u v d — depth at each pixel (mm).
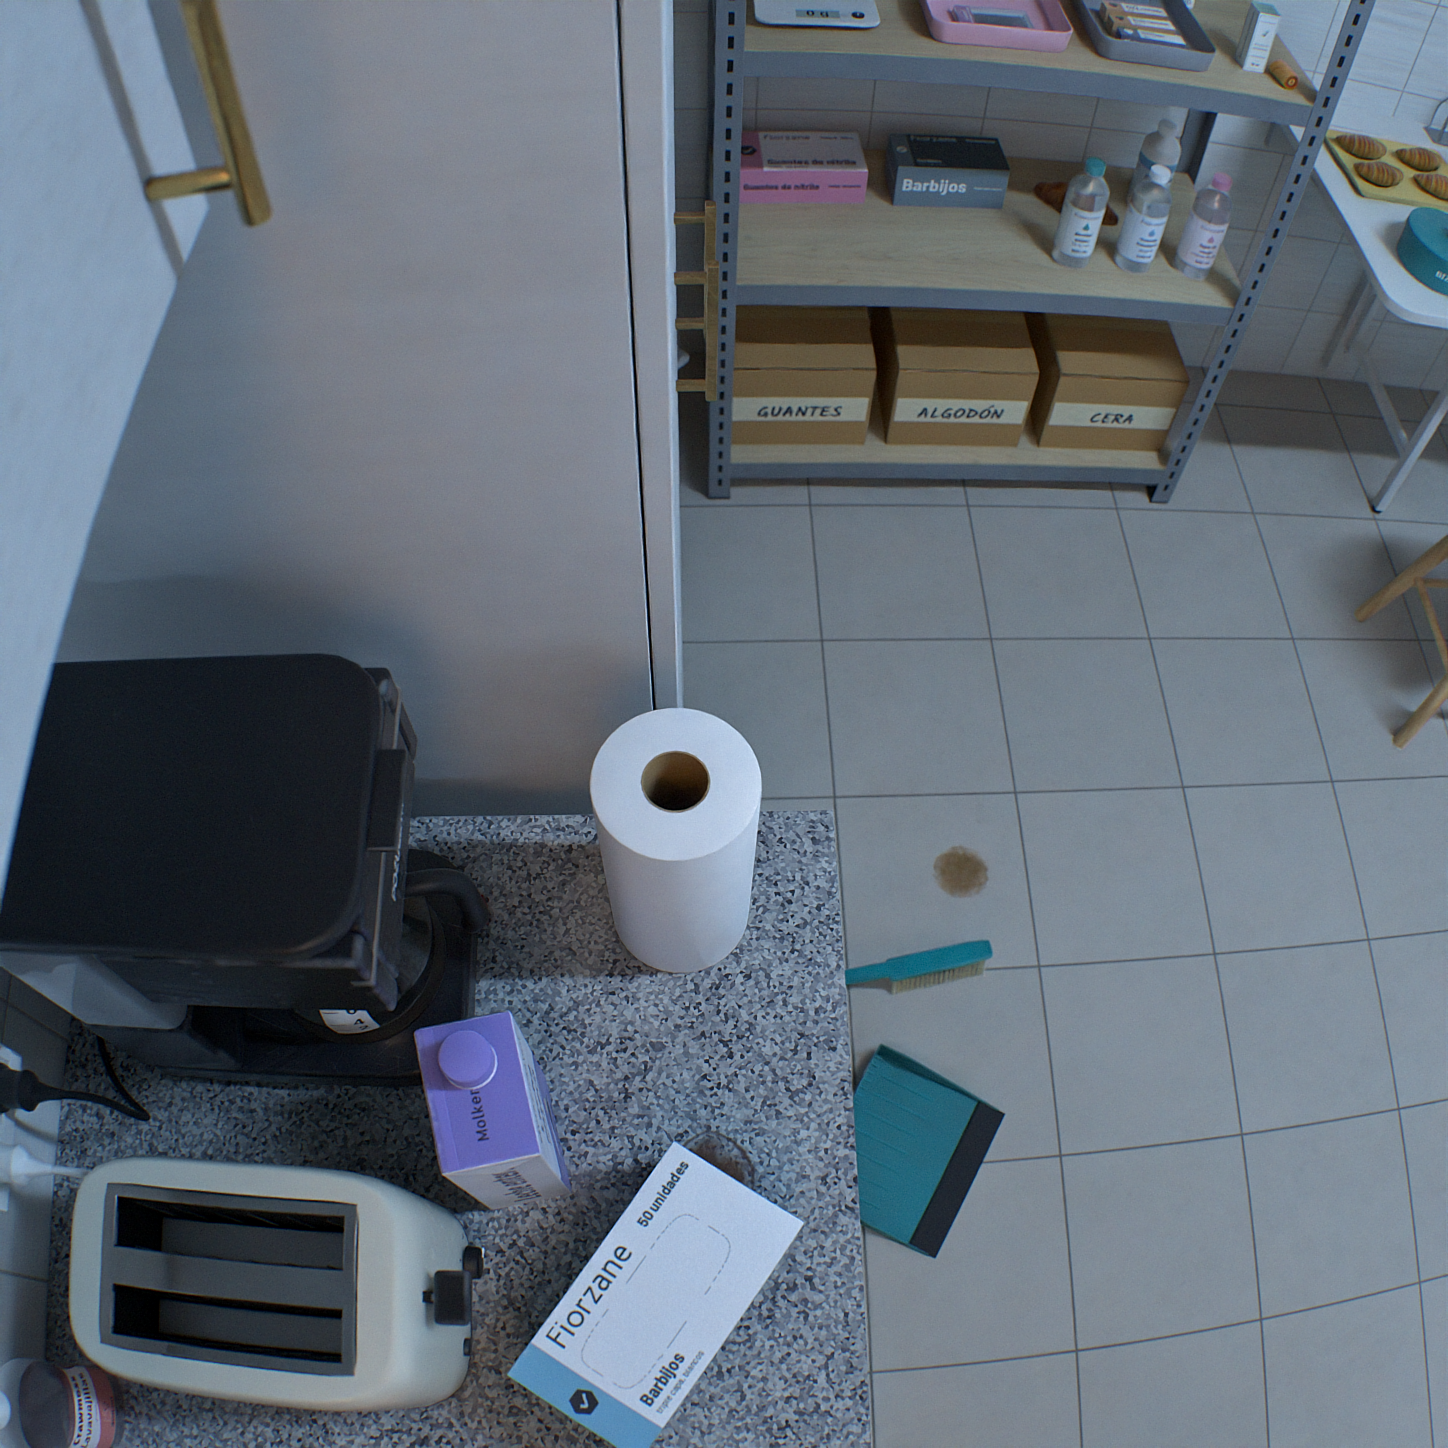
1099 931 1877
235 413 631
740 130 1560
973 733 2045
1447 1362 1509
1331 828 1968
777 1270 806
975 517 2269
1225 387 2473
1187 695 2091
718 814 734
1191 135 1954
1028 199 1955
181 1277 622
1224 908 1896
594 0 431
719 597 2167
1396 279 1597
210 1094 852
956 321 2109
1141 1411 1510
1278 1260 1614
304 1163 831
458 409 642
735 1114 861
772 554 2215
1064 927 1880
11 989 786
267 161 487
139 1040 752
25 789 623
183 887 599
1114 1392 1526
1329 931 1876
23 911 588
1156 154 1835
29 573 316
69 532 341
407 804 725
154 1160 657
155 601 781
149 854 608
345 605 798
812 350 2060
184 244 416
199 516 706
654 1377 692
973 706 2070
